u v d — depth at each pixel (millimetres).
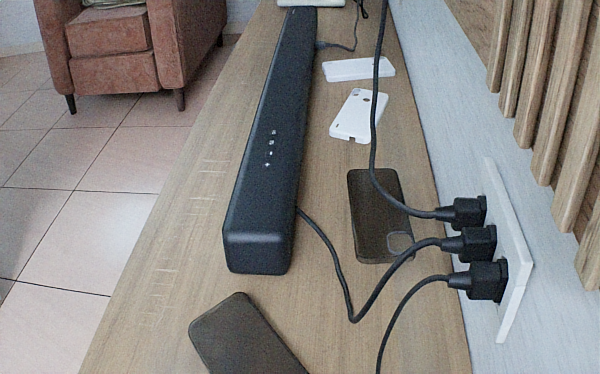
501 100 259
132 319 467
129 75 1883
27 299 1177
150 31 1821
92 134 1895
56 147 1837
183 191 637
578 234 172
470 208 367
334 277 502
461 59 485
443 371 401
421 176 635
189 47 1903
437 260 511
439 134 608
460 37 486
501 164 354
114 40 1796
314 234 557
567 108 180
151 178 1608
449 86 546
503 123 349
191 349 437
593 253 147
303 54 836
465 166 470
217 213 597
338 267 505
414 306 463
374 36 1073
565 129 186
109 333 453
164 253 544
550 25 191
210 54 2499
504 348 326
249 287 498
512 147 328
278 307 475
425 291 478
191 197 626
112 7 1895
